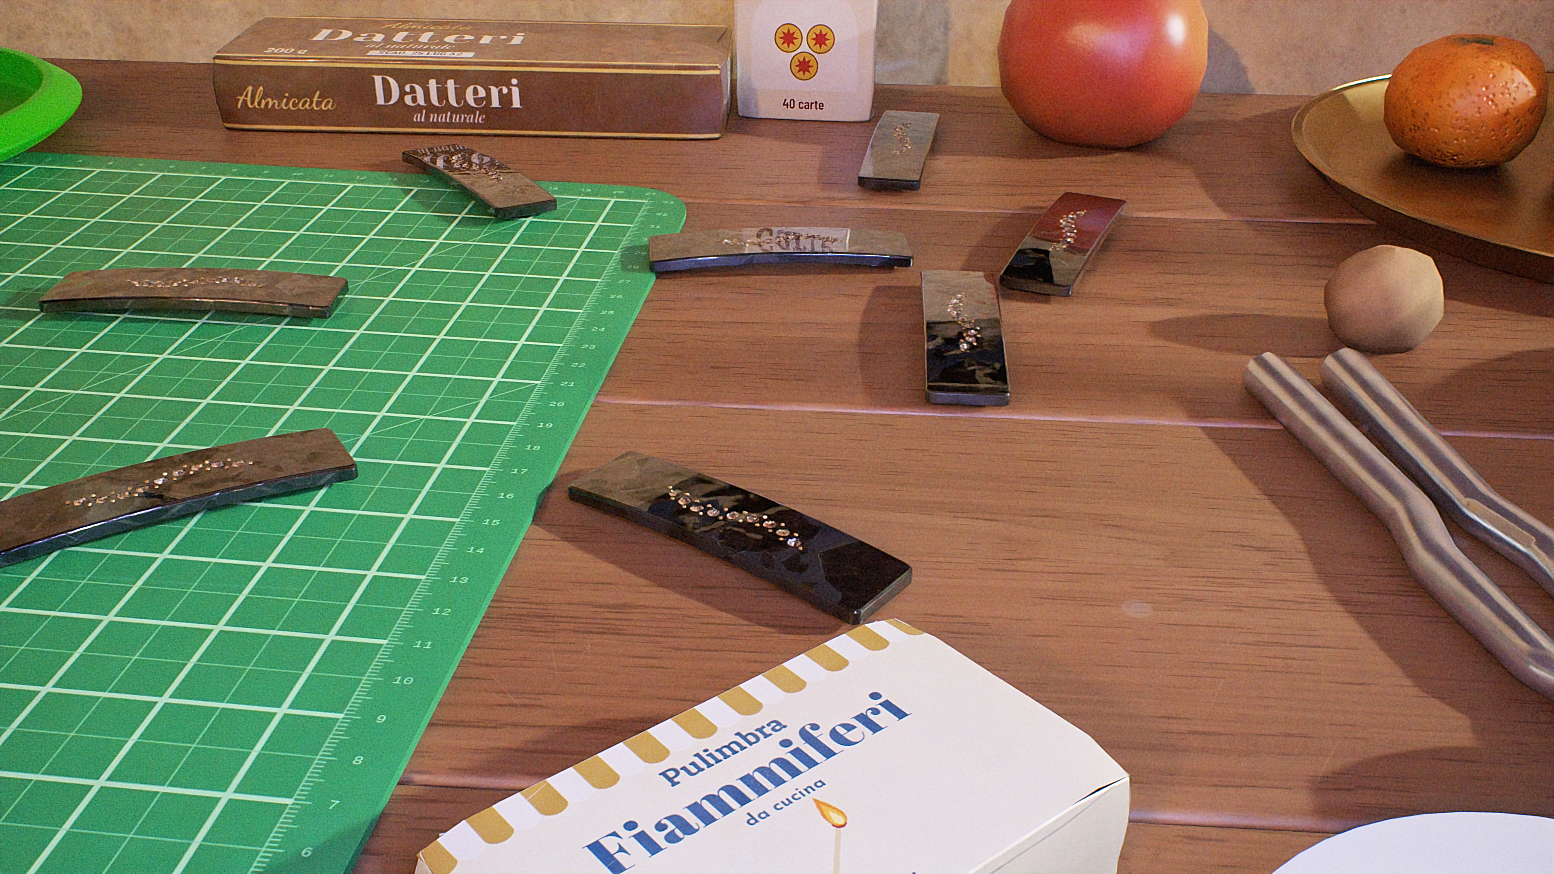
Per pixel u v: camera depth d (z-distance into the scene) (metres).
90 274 0.493
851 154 0.639
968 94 0.716
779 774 0.264
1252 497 0.400
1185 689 0.330
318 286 0.487
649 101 0.643
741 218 0.573
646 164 0.625
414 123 0.651
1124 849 0.288
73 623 0.341
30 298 0.494
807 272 0.528
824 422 0.434
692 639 0.343
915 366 0.465
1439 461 0.396
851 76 0.666
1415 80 0.606
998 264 0.537
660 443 0.422
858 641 0.298
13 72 0.685
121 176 0.596
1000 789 0.261
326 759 0.303
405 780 0.304
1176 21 0.608
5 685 0.322
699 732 0.273
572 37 0.675
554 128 0.650
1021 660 0.338
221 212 0.563
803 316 0.496
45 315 0.483
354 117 0.650
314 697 0.320
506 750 0.310
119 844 0.282
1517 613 0.337
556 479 0.404
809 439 0.425
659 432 0.427
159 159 0.614
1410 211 0.541
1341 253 0.549
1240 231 0.567
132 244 0.535
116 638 0.337
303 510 0.384
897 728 0.275
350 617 0.345
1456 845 0.269
